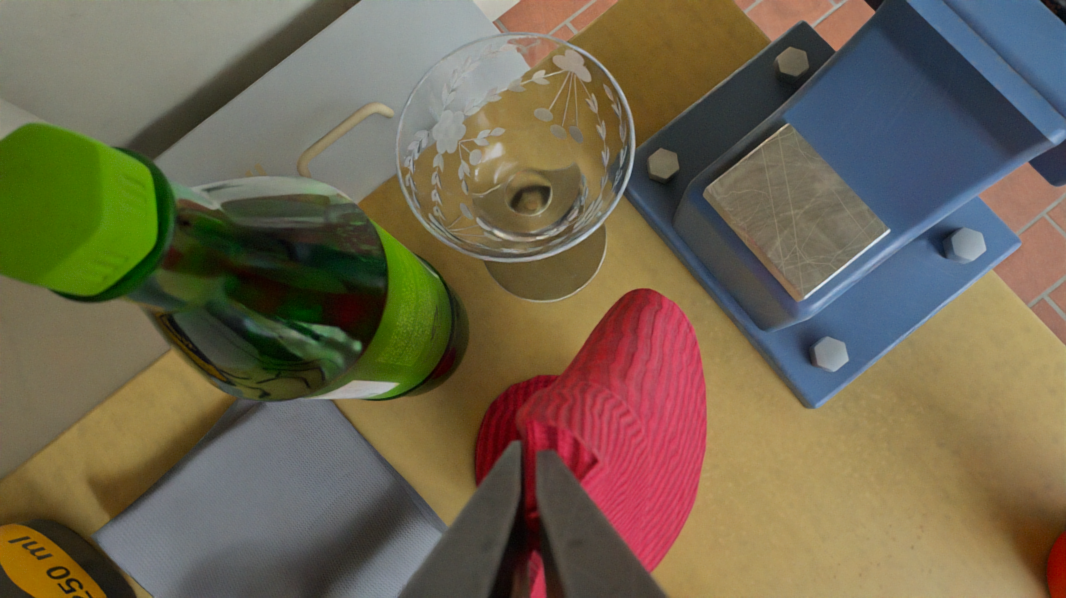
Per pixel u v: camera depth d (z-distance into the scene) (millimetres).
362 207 341
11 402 467
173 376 336
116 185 102
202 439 324
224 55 928
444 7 881
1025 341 302
